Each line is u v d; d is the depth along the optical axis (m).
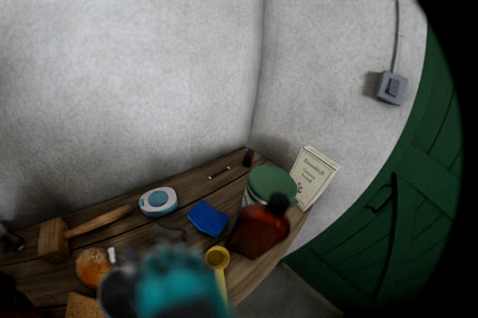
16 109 0.109
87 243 0.222
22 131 0.135
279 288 0.551
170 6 0.205
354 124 0.243
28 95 0.121
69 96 0.191
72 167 0.258
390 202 0.162
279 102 0.470
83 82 0.198
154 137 0.378
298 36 0.287
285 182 0.284
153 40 0.240
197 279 0.054
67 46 0.136
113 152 0.320
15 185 0.142
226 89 0.444
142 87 0.289
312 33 0.242
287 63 0.374
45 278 0.095
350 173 0.281
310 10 0.198
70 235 0.202
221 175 0.494
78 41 0.146
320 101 0.326
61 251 0.153
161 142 0.400
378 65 0.117
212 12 0.262
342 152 0.299
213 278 0.056
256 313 0.428
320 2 0.154
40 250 0.118
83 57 0.171
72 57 0.156
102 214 0.309
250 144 0.684
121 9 0.156
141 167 0.398
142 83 0.284
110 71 0.225
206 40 0.308
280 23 0.311
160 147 0.406
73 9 0.096
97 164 0.303
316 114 0.354
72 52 0.150
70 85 0.182
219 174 0.499
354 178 0.268
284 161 0.529
